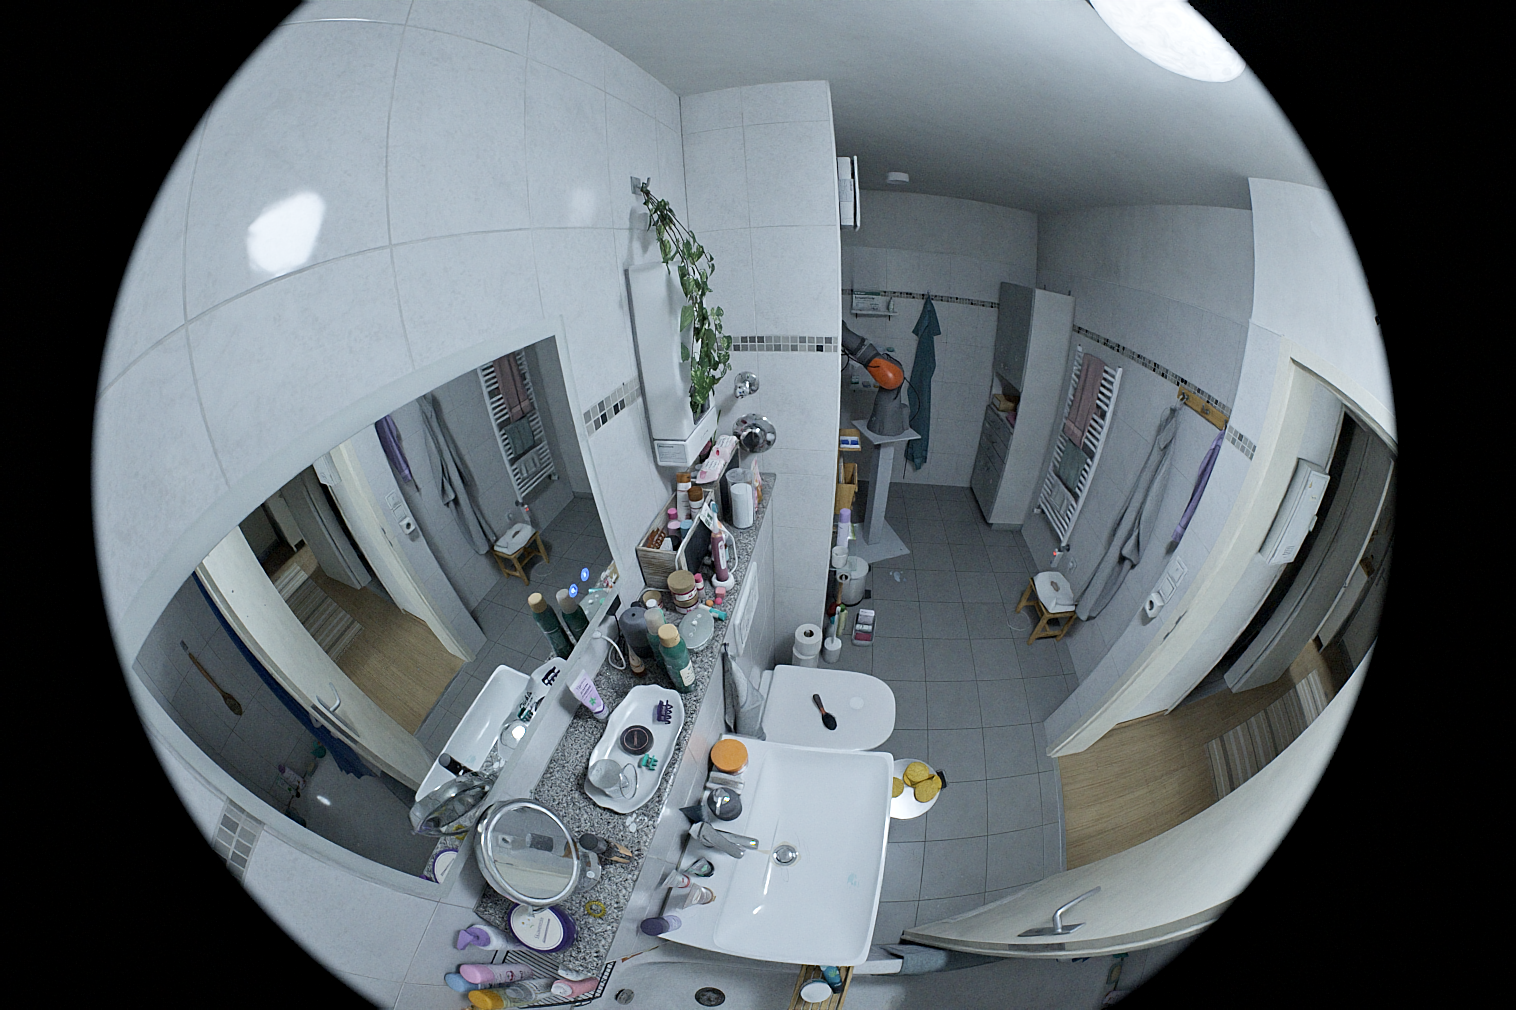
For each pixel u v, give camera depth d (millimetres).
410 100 184
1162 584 844
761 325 1156
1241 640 978
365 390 275
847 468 2111
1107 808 843
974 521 2973
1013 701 1594
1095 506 1743
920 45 442
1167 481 1108
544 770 531
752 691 938
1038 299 1923
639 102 635
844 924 465
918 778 1027
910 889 884
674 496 1092
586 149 530
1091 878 369
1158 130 311
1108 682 1026
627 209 713
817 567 1593
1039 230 2127
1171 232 795
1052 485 2313
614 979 384
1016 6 185
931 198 2286
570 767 545
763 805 784
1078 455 1854
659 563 908
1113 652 1057
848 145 1344
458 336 391
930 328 2762
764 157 883
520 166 404
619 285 744
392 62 122
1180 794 618
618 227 697
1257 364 389
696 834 580
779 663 2012
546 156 445
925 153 1309
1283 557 435
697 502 1040
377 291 262
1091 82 306
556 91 398
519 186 417
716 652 787
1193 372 886
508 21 222
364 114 140
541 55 324
